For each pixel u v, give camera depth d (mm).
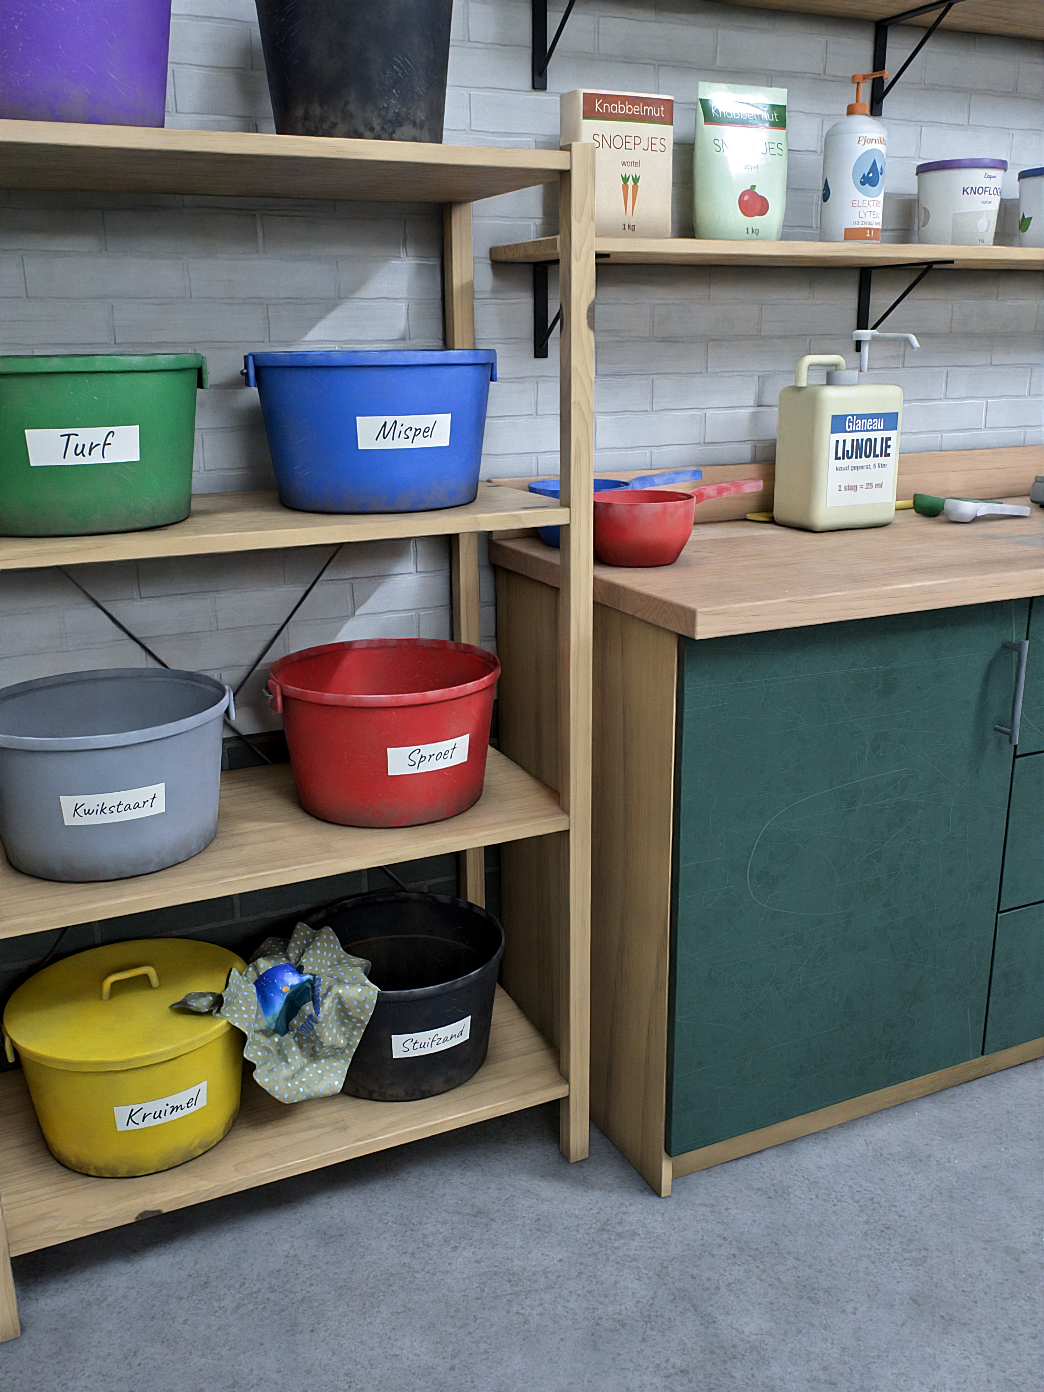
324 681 1898
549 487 2049
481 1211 1808
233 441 1855
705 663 1598
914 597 1669
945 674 1783
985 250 2062
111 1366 1542
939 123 2247
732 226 1964
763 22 2051
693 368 2157
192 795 1587
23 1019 1674
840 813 1764
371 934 2052
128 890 1530
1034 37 2265
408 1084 1818
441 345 1955
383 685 1942
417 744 1667
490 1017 1906
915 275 2308
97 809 1510
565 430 1615
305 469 1589
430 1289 1661
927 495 2235
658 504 1747
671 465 2187
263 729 1988
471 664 1881
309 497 1603
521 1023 2039
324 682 1899
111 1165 1660
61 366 1353
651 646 1651
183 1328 1600
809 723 1698
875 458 2091
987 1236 1746
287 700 1699
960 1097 2064
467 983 1790
